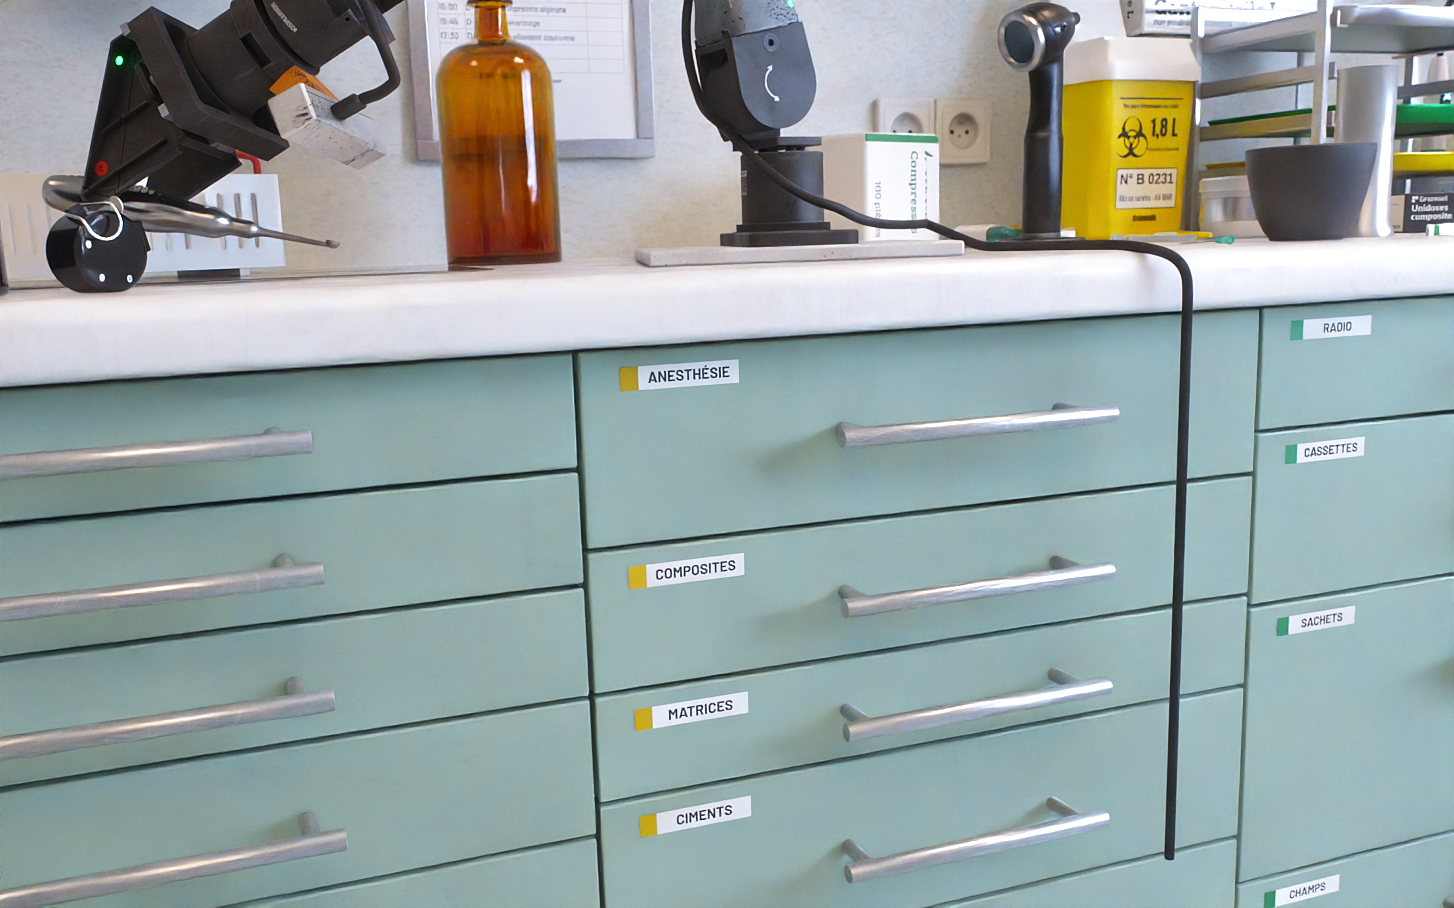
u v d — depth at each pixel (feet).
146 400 2.230
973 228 3.729
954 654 2.882
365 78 4.005
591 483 2.529
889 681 2.834
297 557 2.358
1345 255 2.966
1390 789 3.420
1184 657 3.110
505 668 2.527
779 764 2.771
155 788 2.335
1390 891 3.480
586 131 4.244
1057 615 2.962
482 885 2.581
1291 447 3.120
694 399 2.576
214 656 2.335
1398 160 4.195
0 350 2.054
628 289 2.396
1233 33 4.419
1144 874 3.172
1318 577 3.218
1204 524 3.068
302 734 2.411
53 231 2.343
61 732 2.145
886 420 2.732
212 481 2.288
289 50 2.605
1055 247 2.983
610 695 2.624
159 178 2.814
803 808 2.809
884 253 2.879
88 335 2.094
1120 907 3.162
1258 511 3.119
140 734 2.181
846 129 4.582
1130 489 2.991
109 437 2.219
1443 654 3.410
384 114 4.041
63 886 2.181
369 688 2.441
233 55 2.582
